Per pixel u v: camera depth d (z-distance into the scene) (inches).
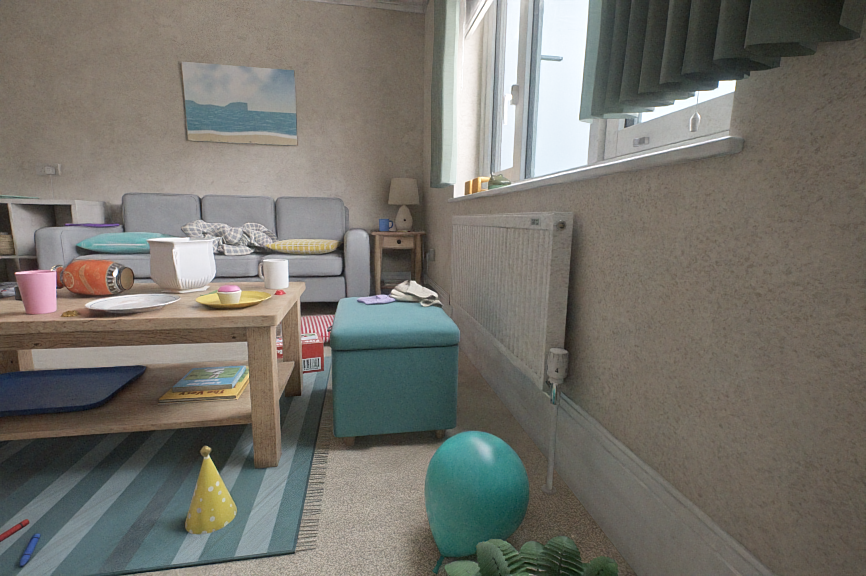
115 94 117.12
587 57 29.64
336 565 31.22
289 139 126.08
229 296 42.80
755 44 18.04
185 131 121.83
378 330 44.88
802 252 19.62
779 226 20.68
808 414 19.45
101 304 40.42
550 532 34.90
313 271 100.64
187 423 41.37
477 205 73.73
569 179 39.11
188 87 118.66
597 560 18.45
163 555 31.59
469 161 91.56
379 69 128.72
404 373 46.10
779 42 16.96
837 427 18.27
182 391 46.94
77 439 47.64
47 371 52.01
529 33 65.08
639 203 31.01
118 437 48.22
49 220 116.25
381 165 133.61
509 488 30.69
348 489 40.00
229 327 39.17
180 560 31.16
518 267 45.93
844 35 16.65
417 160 135.42
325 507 37.46
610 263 34.71
